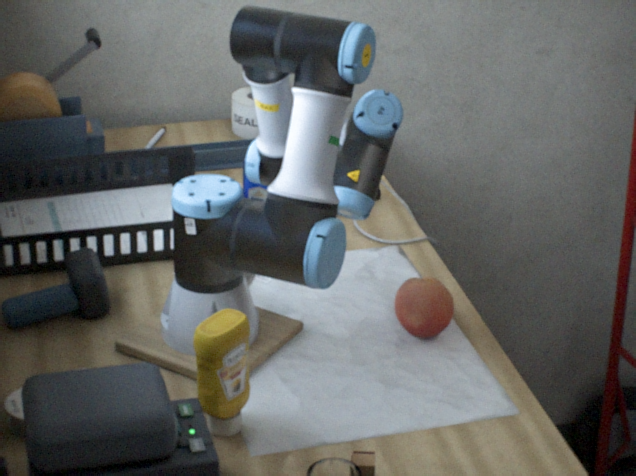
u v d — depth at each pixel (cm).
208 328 171.7
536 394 314.0
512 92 280.6
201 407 168.4
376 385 188.3
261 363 192.4
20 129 231.3
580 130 288.0
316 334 199.0
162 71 261.2
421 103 276.8
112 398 158.1
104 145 236.8
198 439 161.7
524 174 289.2
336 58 179.2
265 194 220.1
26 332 198.0
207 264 187.0
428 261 217.9
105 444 154.4
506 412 183.3
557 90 282.8
